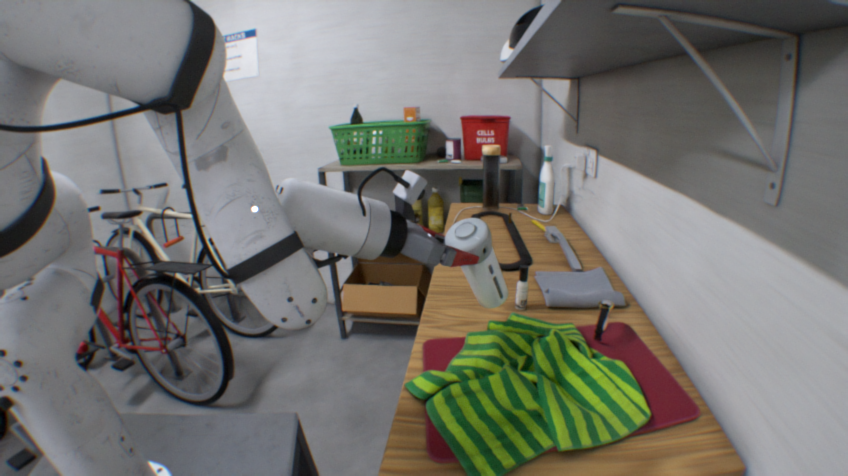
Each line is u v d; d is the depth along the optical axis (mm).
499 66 1865
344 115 2063
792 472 246
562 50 590
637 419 405
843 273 226
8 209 191
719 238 439
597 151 1003
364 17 1857
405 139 1776
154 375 1528
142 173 2384
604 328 622
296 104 2073
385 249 449
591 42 492
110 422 290
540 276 839
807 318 267
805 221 277
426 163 1757
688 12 273
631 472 346
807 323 266
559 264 911
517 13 1753
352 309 1984
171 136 277
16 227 196
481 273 559
